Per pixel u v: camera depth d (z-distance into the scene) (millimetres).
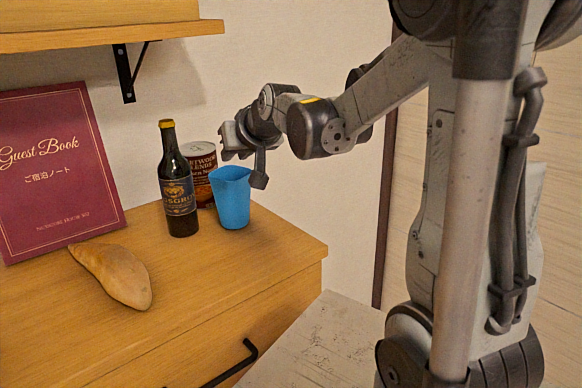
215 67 821
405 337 227
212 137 870
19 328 507
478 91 120
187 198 659
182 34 562
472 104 122
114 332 495
